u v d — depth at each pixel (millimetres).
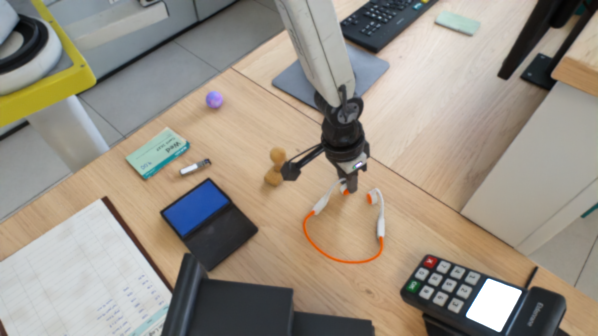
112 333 554
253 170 729
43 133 692
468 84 860
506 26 984
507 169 538
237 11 2328
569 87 414
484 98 833
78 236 646
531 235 585
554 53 918
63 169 1646
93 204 683
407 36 966
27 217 675
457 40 953
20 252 630
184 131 789
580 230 1445
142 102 1880
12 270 612
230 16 2299
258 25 2242
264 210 677
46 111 660
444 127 786
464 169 723
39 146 1723
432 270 545
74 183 716
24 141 1742
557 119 445
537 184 520
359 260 620
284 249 633
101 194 701
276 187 705
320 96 526
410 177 714
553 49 927
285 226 658
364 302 581
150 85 1951
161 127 796
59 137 709
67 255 626
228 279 605
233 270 613
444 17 997
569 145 454
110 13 594
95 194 701
